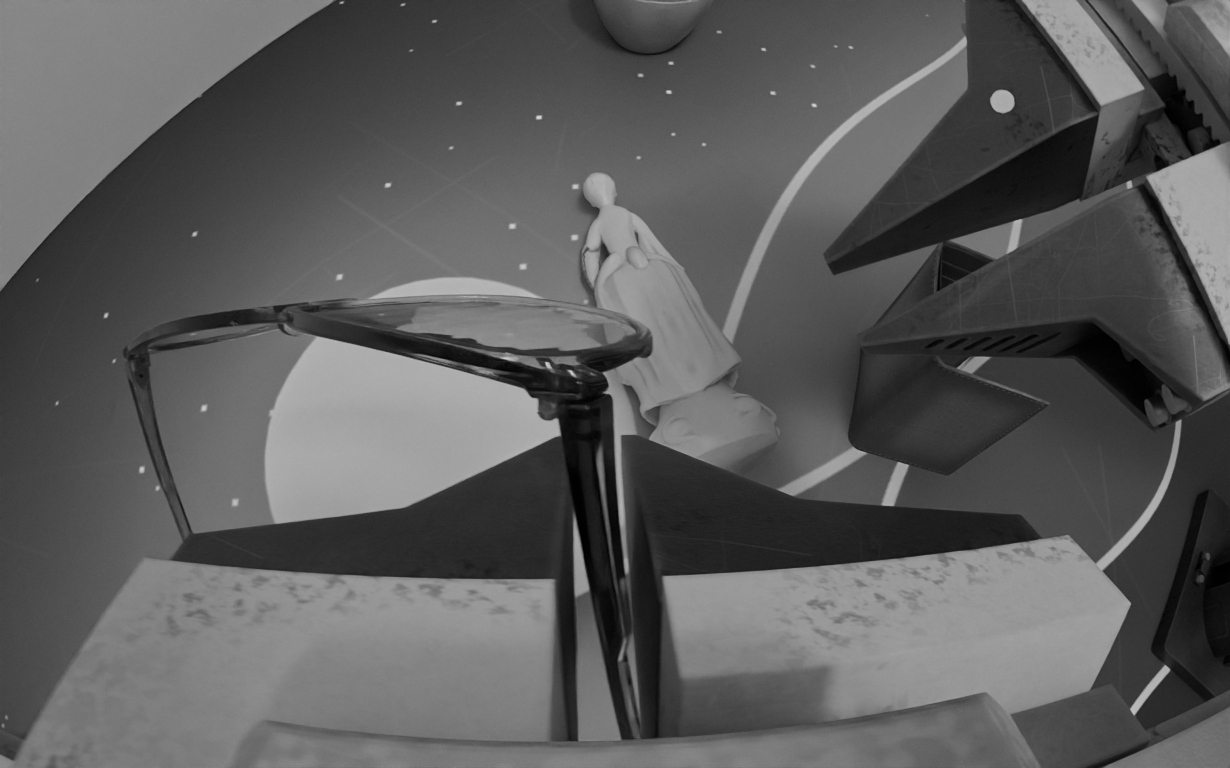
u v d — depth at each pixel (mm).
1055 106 103
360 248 414
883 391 361
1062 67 103
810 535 62
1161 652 358
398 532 62
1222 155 85
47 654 279
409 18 508
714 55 522
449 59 490
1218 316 83
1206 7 78
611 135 473
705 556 59
